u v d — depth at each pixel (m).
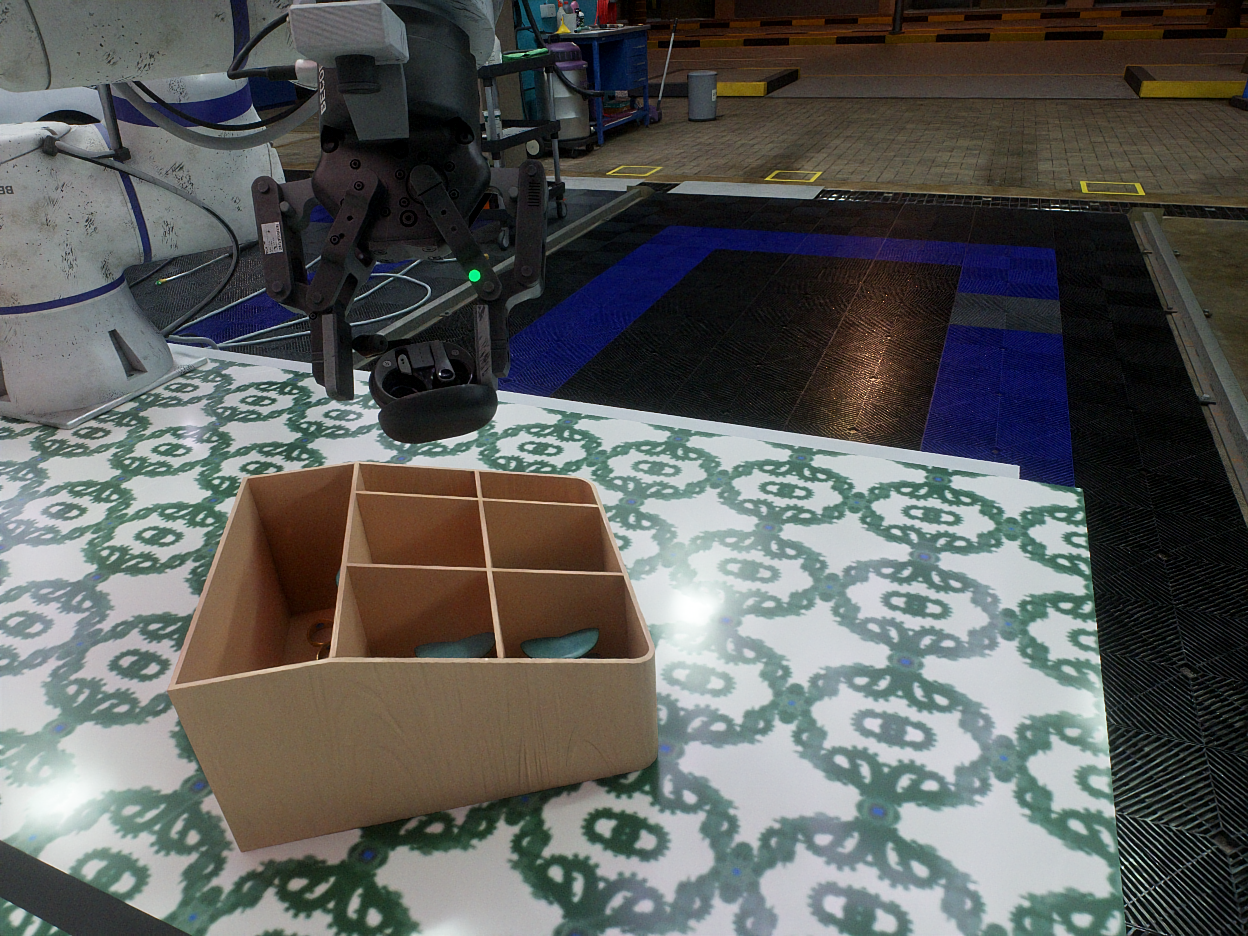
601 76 7.576
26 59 0.403
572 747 0.452
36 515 0.747
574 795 0.460
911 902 0.397
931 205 4.838
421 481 0.572
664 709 0.512
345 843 0.440
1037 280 3.589
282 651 0.565
